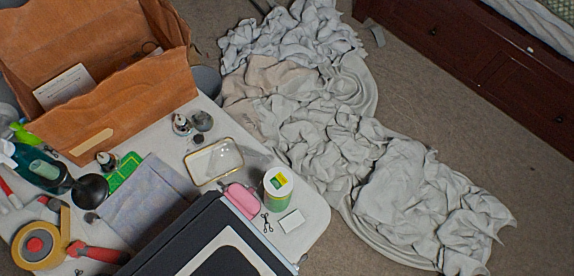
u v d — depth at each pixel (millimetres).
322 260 1684
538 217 1807
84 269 922
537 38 1642
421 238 1626
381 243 1699
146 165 1009
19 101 770
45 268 883
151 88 927
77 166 1007
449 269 1523
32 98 992
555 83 1605
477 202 1588
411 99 1982
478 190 1650
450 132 1931
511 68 1701
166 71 910
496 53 1696
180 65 927
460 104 1989
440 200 1677
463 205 1647
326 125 1731
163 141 1045
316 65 1900
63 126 826
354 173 1664
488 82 1846
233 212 781
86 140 920
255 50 1834
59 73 1053
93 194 961
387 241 1683
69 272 918
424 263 1669
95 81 1089
